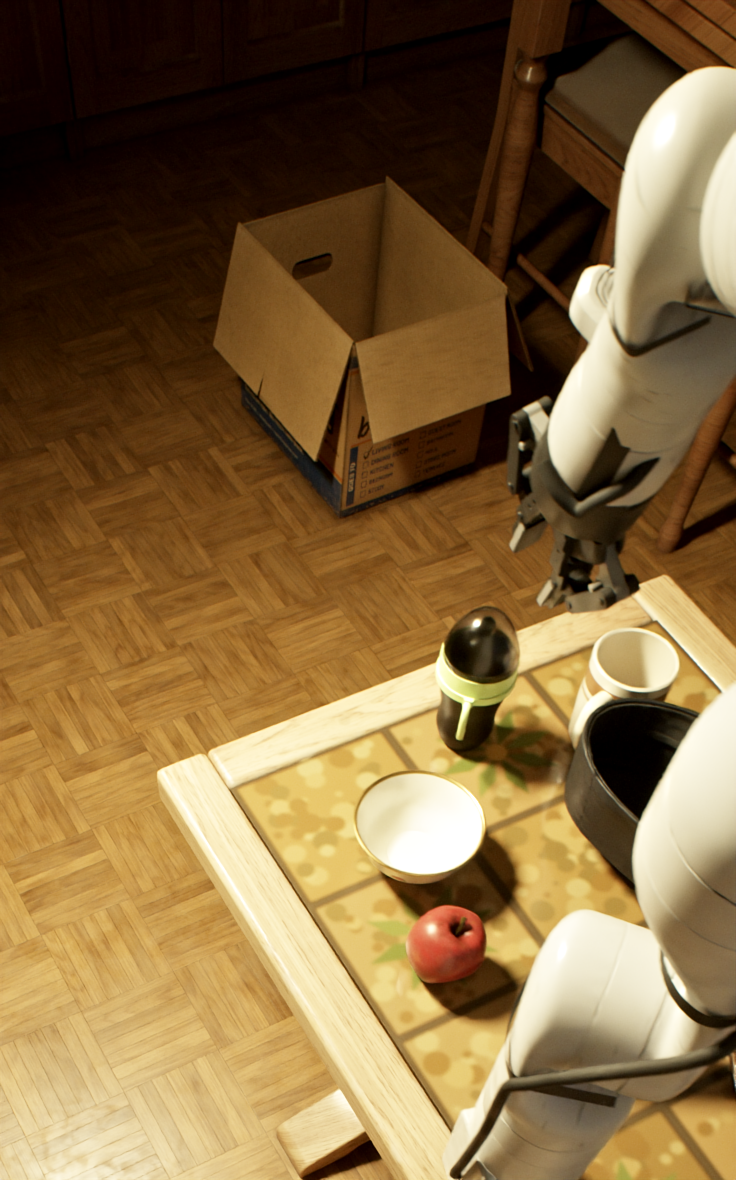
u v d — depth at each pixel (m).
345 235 2.088
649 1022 0.558
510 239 2.157
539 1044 0.585
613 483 0.573
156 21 2.473
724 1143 0.886
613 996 0.560
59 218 2.533
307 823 1.007
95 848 1.793
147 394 2.280
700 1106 0.899
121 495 2.149
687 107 0.392
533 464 0.626
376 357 1.866
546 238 2.565
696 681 1.097
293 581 2.065
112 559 2.074
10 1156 1.564
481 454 2.235
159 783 1.032
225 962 1.711
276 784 1.024
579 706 1.018
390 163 2.676
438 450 2.124
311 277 2.122
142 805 1.833
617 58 2.014
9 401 2.256
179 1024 1.662
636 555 2.126
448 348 1.915
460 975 0.905
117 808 1.829
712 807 0.356
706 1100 0.902
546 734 1.061
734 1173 0.875
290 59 2.663
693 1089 0.905
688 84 0.395
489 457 2.232
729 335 0.488
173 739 1.895
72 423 2.233
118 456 2.196
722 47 1.532
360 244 2.118
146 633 1.997
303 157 2.675
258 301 1.989
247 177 2.630
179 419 2.250
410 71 2.861
